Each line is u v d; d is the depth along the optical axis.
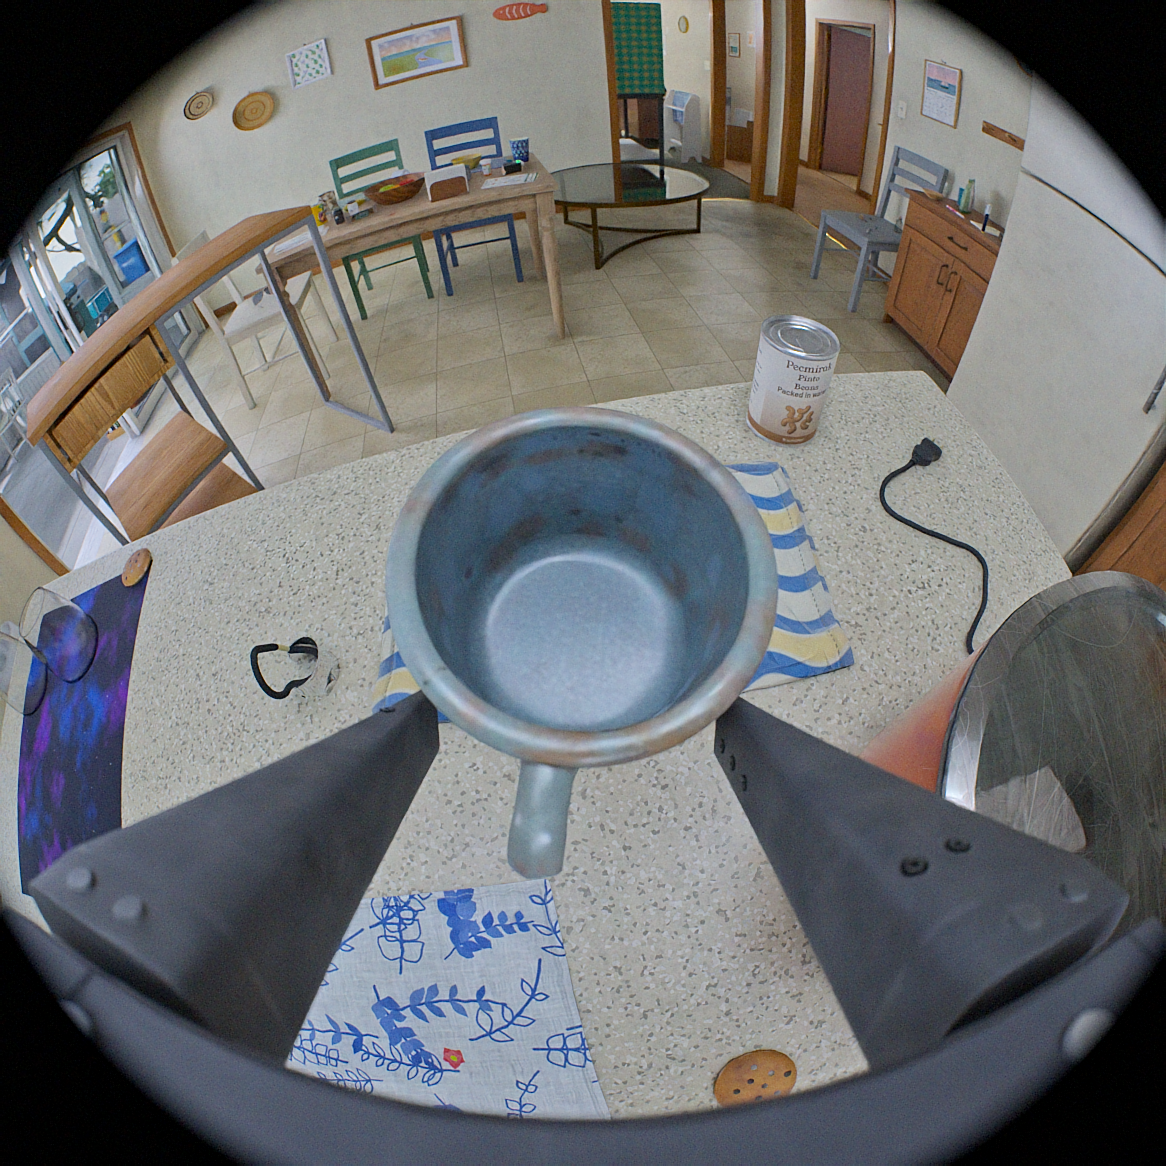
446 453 0.141
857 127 3.649
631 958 0.279
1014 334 1.144
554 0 1.695
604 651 0.187
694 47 3.056
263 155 2.127
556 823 0.113
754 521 0.137
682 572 0.181
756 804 0.104
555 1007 0.261
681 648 0.185
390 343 2.321
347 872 0.073
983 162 1.323
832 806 0.074
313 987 0.053
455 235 3.123
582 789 0.342
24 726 0.363
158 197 1.943
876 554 0.425
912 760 0.201
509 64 2.113
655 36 2.380
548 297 2.425
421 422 1.948
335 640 0.413
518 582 0.196
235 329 1.805
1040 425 1.167
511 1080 0.230
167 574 0.469
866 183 3.526
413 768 0.115
